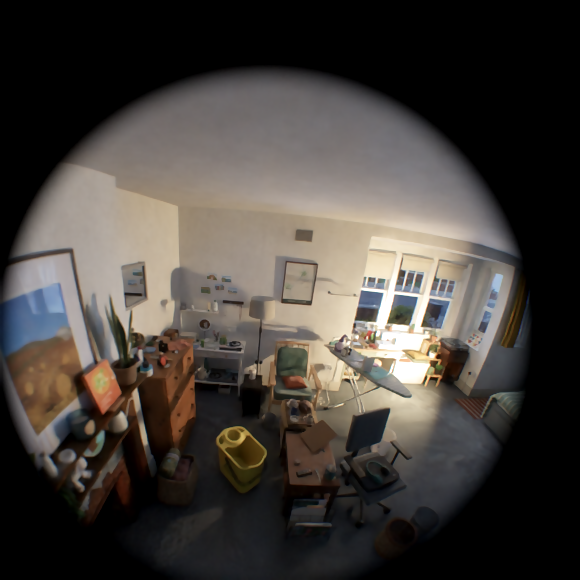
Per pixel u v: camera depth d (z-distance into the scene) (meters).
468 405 3.616
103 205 1.213
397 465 2.510
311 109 0.498
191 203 2.520
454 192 0.936
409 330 4.393
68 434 1.016
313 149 0.763
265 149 0.808
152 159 0.962
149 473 1.937
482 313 3.864
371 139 0.614
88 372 1.141
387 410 1.990
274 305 3.075
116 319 1.355
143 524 1.729
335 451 2.682
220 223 2.938
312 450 2.074
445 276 3.958
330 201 1.738
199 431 2.804
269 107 0.508
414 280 4.106
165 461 1.907
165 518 1.813
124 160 0.956
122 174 1.218
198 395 3.441
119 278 1.476
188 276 3.202
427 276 4.029
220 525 1.823
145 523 1.740
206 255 3.092
